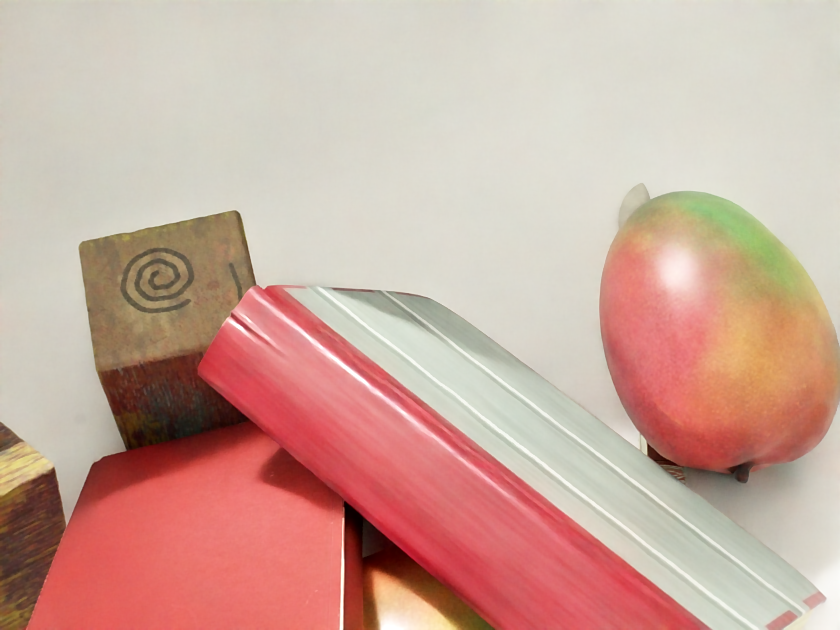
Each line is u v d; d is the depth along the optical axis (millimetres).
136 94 667
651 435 589
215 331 581
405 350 557
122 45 649
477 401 549
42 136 663
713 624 471
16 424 649
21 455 554
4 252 683
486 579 481
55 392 658
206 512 545
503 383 588
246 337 527
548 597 472
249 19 664
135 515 557
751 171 720
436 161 719
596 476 545
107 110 667
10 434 567
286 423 518
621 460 581
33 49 634
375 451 502
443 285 687
